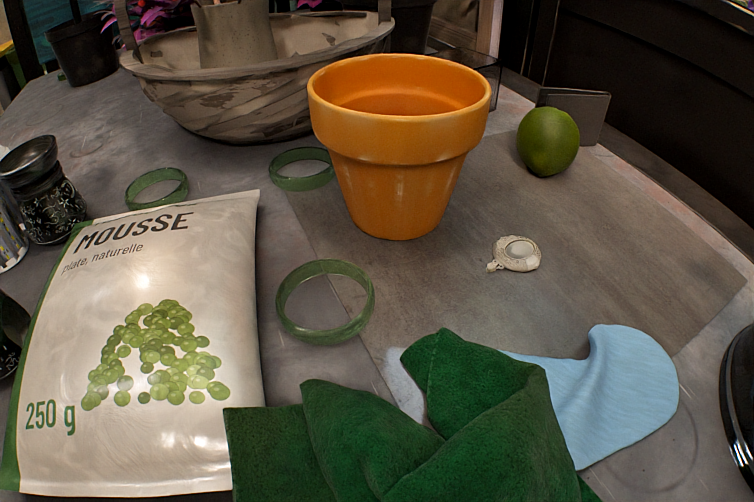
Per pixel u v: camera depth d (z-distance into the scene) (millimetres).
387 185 298
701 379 243
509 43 761
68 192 349
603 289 311
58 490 173
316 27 548
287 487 193
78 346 212
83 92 709
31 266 336
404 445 195
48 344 215
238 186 423
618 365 255
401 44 607
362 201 324
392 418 207
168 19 680
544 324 288
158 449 189
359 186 311
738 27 320
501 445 175
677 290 306
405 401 247
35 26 792
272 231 369
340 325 293
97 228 316
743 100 363
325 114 269
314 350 278
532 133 398
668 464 201
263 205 398
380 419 204
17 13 748
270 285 321
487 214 382
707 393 234
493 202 396
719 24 349
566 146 388
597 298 304
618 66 532
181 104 400
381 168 285
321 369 267
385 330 288
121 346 214
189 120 424
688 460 200
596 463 210
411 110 370
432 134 256
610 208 391
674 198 411
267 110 409
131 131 541
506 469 168
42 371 203
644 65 489
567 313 294
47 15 788
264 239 361
